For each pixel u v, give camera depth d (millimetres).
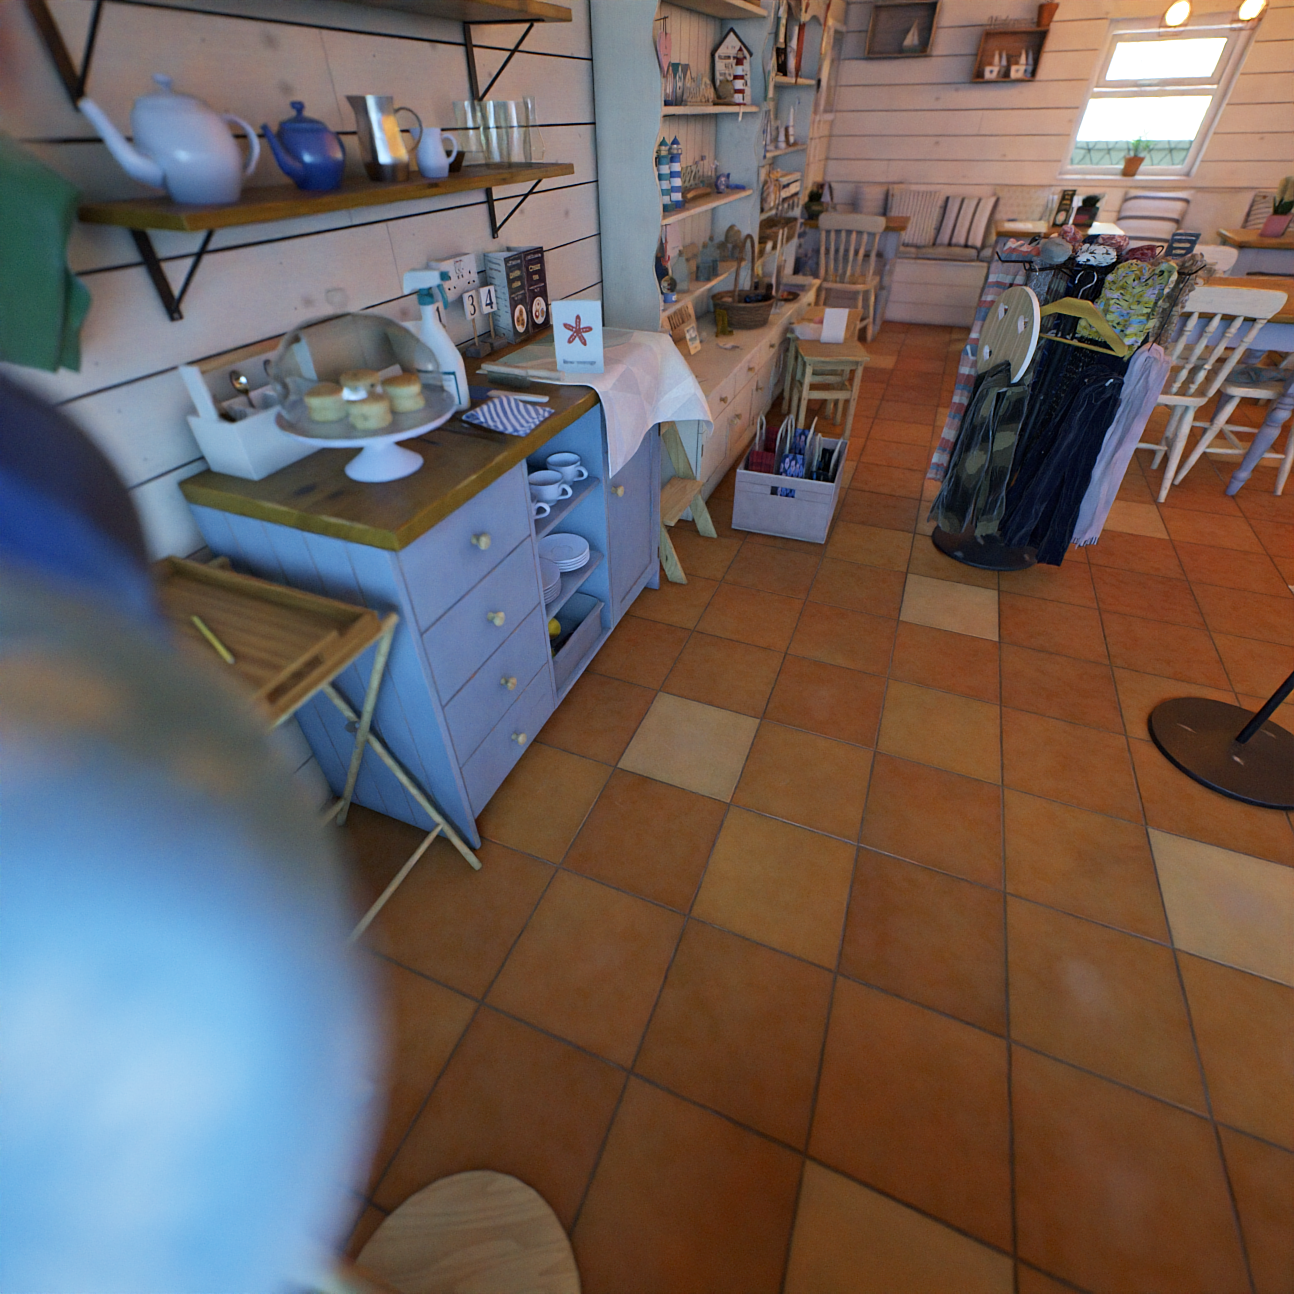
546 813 1686
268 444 1168
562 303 1528
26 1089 101
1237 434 3604
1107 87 4762
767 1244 1052
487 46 1627
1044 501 2300
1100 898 1505
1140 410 2106
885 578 2528
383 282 1487
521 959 1398
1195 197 4748
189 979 118
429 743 1374
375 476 1155
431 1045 1272
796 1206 1088
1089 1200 1096
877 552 2677
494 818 1675
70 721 136
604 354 1751
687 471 2632
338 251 1361
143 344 1068
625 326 2483
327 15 1228
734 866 1567
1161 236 4826
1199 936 1438
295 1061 132
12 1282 98
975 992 1345
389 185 1209
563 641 2033
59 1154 104
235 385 1203
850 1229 1066
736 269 3096
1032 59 4694
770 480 2641
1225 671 2108
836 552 2678
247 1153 123
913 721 1937
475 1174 1105
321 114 1260
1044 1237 1060
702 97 2472
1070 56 4629
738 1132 1163
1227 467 3282
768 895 1509
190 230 889
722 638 2244
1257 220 4680
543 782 1764
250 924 129
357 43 1297
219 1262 117
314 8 1203
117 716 175
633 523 2078
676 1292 1011
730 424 3000
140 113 894
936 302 5370
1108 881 1538
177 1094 116
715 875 1548
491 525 1315
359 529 1046
